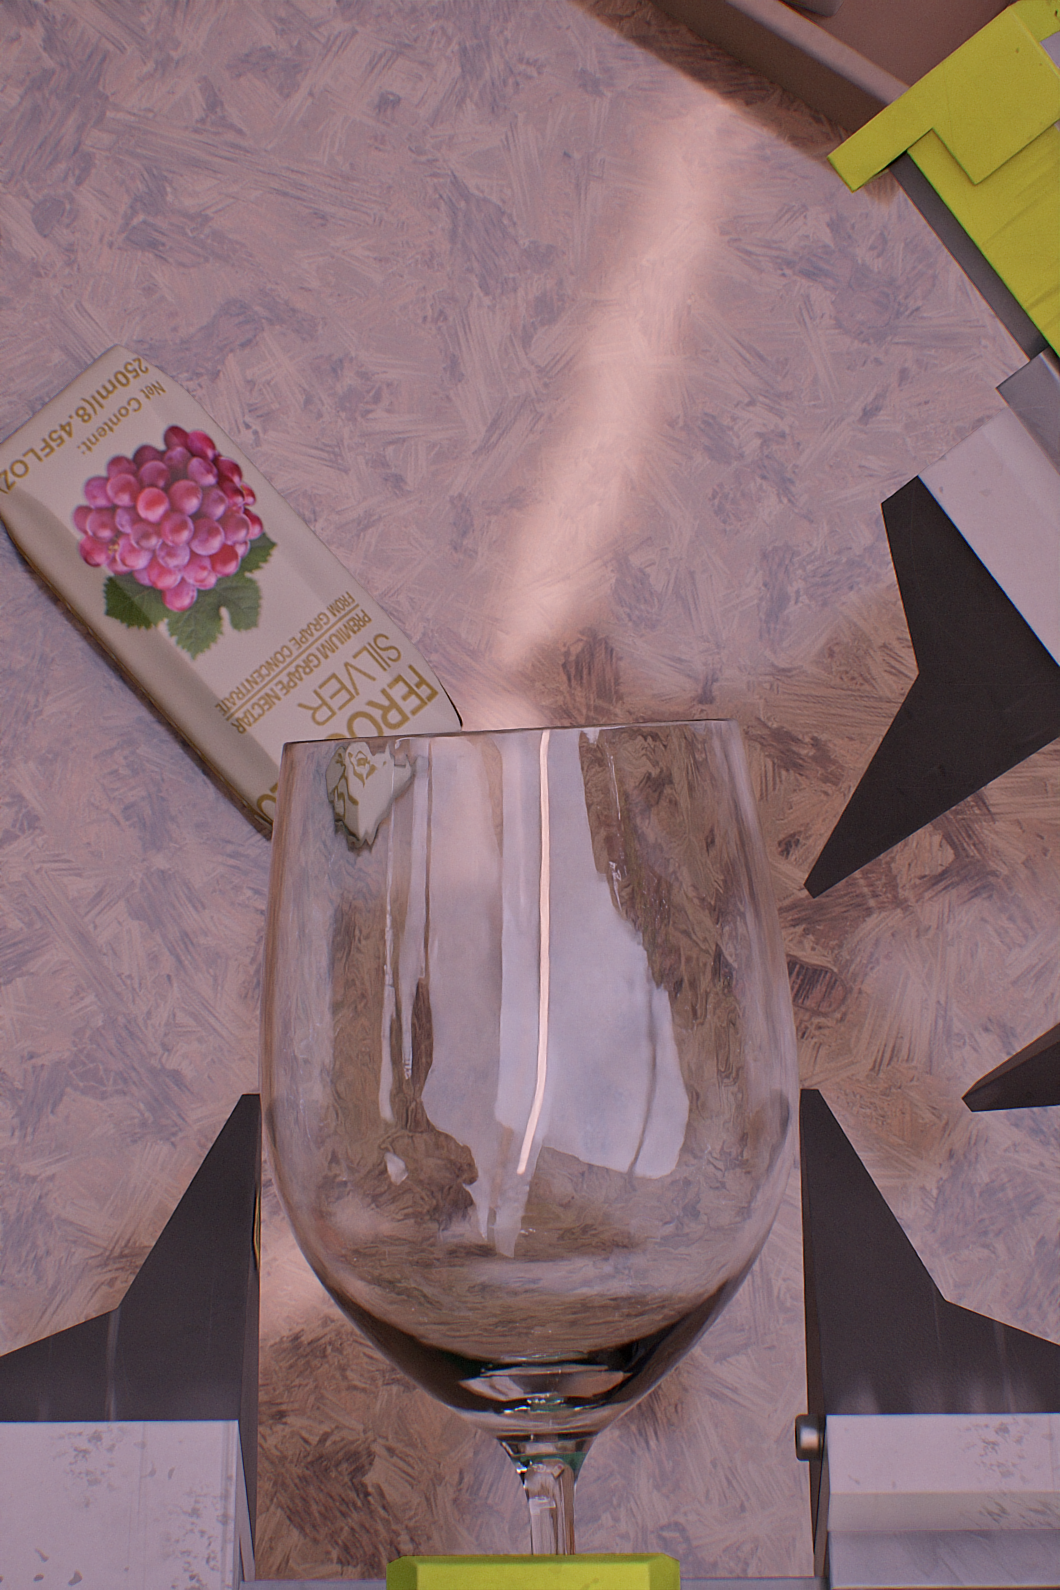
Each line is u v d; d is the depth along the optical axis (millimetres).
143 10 960
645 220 964
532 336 960
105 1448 589
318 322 958
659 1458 947
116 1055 945
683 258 964
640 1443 946
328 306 958
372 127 961
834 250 966
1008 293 592
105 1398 596
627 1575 565
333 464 956
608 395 961
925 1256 953
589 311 962
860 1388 597
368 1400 943
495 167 962
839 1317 606
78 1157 943
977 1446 589
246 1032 947
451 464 957
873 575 962
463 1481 944
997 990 958
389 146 961
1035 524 583
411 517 956
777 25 930
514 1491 944
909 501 593
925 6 969
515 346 960
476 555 957
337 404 957
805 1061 954
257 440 955
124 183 957
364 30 962
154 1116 944
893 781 616
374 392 957
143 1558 580
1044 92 574
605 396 961
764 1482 948
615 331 962
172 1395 597
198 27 960
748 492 961
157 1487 586
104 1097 944
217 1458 588
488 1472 944
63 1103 943
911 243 967
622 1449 946
